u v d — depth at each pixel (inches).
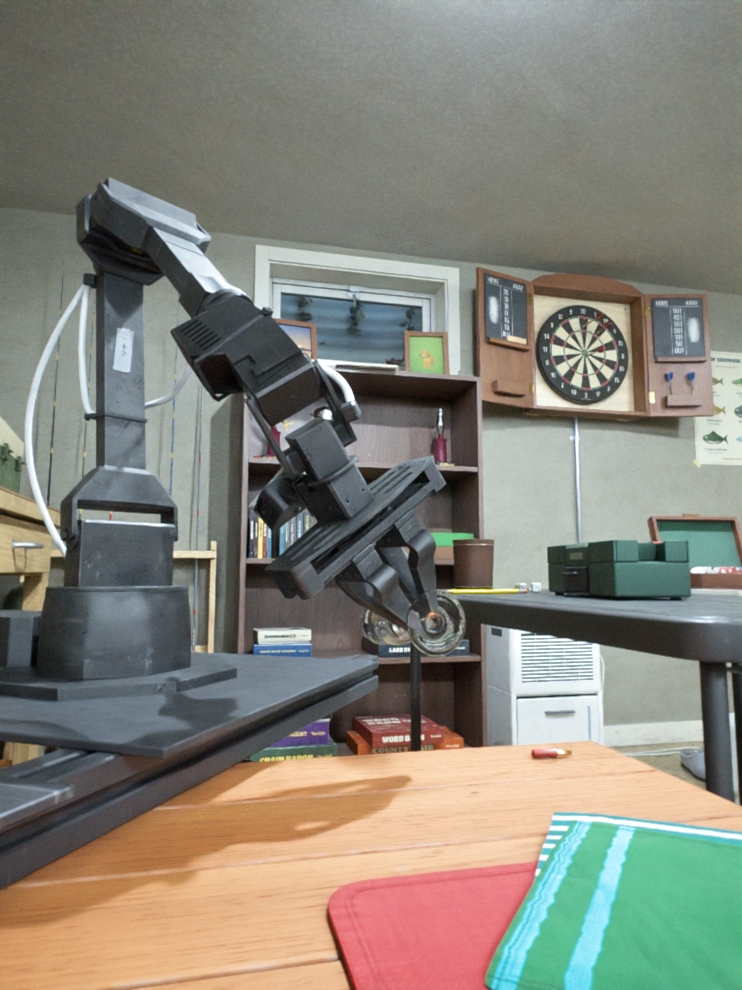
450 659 94.72
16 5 63.97
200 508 101.18
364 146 85.02
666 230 105.68
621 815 15.30
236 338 18.39
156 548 24.34
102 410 24.39
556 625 29.60
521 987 8.59
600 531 116.86
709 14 64.80
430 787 17.34
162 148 85.53
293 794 16.68
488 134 82.63
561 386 114.99
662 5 63.78
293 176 91.51
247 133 82.56
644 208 99.32
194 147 85.31
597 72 72.35
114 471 23.79
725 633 21.47
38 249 99.90
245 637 99.29
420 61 70.85
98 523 22.88
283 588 17.95
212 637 95.09
